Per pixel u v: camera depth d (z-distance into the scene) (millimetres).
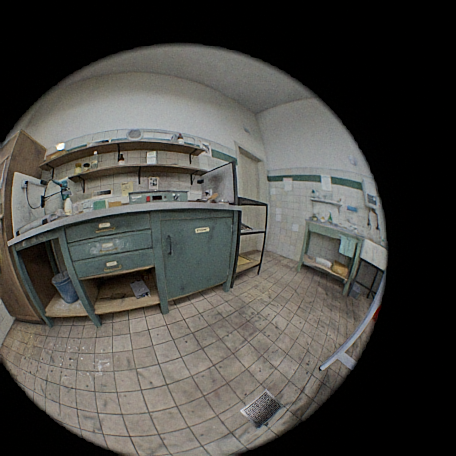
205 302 1097
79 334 613
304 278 1141
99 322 750
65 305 714
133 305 864
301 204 1392
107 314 911
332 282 777
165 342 698
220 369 462
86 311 678
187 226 820
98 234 608
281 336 544
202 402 268
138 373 446
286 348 429
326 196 796
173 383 401
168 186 1258
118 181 1029
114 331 742
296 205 1509
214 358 548
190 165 1262
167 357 579
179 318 922
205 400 279
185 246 860
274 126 1039
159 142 879
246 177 1858
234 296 1131
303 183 1185
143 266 781
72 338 547
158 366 511
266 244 2431
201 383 391
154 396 309
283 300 902
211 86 655
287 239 1892
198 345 662
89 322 769
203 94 793
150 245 759
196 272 970
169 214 747
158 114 842
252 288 1211
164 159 1128
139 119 801
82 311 708
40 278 648
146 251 760
